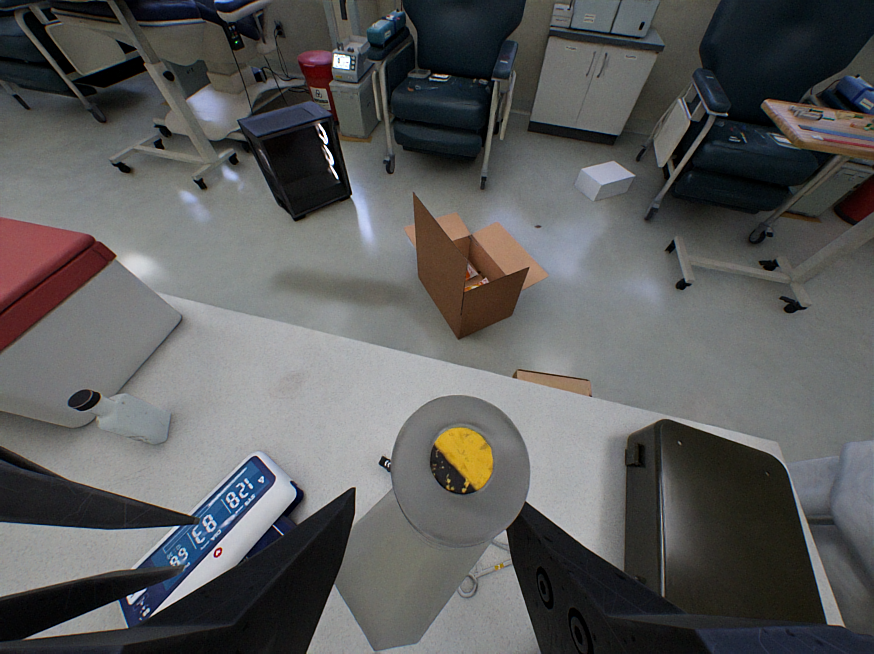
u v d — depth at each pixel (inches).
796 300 68.38
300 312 58.61
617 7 79.15
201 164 79.28
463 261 41.47
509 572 15.09
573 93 94.78
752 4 65.37
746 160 65.49
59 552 14.52
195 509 15.37
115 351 18.29
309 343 21.71
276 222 72.96
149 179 79.59
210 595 2.27
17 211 69.84
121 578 2.63
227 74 88.56
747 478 15.27
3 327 13.75
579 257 72.25
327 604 14.05
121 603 13.13
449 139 76.34
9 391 14.32
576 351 57.28
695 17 88.08
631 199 87.65
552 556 2.90
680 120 71.03
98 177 78.80
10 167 79.00
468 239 64.13
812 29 65.60
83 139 88.55
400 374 20.77
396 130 77.25
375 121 102.38
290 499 15.34
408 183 85.58
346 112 92.31
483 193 84.97
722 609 12.35
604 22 81.63
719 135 67.12
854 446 20.18
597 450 18.68
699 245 77.50
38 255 15.01
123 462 16.81
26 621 2.27
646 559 14.00
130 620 12.68
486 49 78.93
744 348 59.98
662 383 54.52
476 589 14.56
